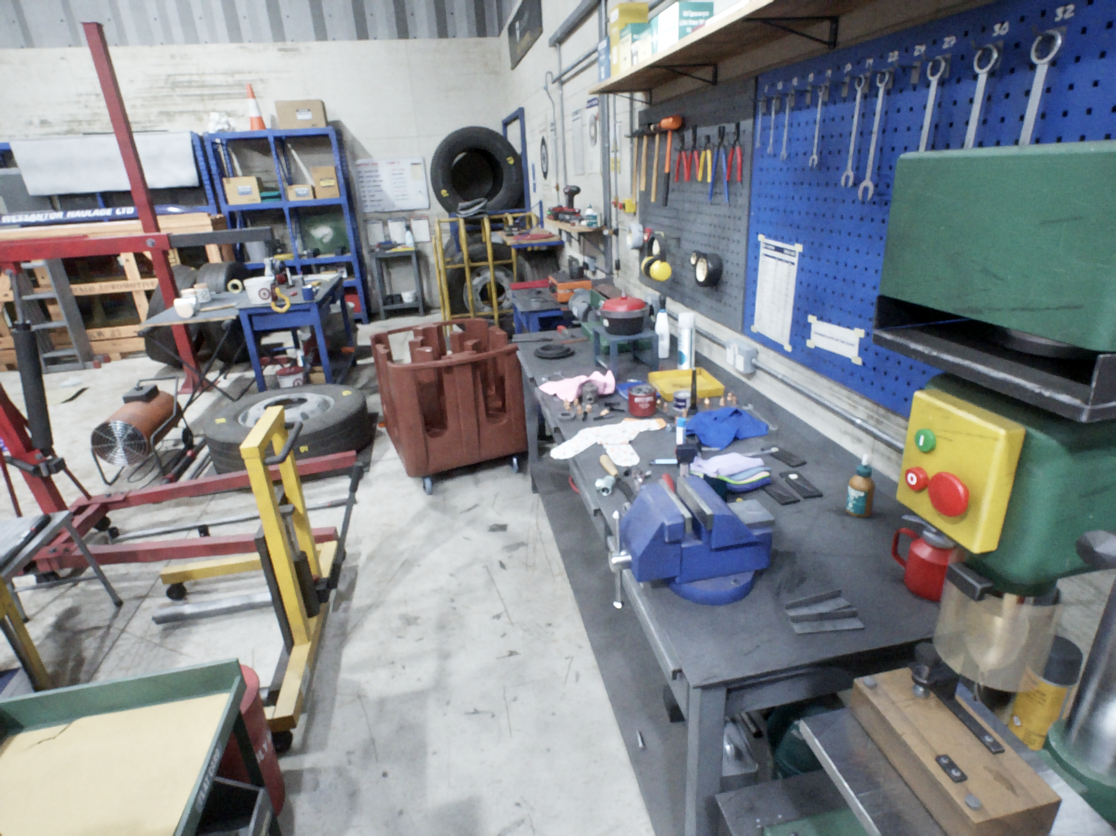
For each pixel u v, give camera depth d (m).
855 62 1.401
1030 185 0.428
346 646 2.375
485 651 2.308
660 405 2.118
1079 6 0.918
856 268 1.520
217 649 2.400
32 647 1.994
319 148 7.401
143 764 1.224
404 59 7.244
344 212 7.108
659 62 1.992
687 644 1.078
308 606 2.284
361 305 7.686
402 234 7.917
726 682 1.047
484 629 2.420
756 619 1.127
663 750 1.680
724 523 1.120
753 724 1.713
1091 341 0.400
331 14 7.052
